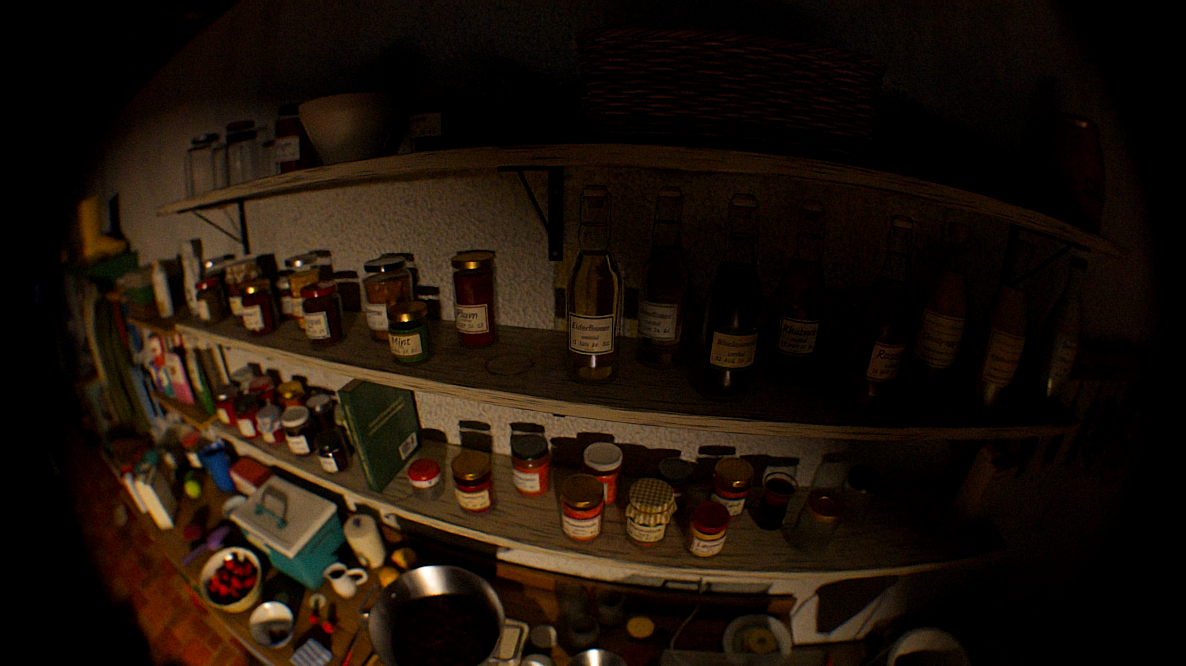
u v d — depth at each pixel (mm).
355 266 739
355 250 726
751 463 719
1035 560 676
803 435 443
